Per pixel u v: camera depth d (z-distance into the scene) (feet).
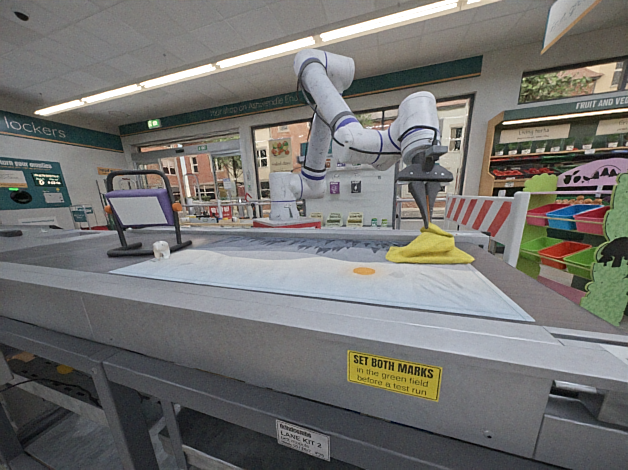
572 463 0.679
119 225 2.162
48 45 9.842
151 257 1.928
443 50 11.148
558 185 6.322
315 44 8.816
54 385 2.131
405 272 1.348
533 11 8.878
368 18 7.703
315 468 1.268
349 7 8.388
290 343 0.911
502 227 2.759
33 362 2.452
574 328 0.765
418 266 1.449
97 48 10.140
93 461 2.407
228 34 9.555
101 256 2.026
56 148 16.564
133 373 1.154
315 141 3.812
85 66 11.470
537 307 0.908
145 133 19.521
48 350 1.409
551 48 10.675
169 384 1.075
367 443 0.785
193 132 17.983
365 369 0.827
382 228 6.596
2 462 2.480
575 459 0.673
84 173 18.152
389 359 0.786
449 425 0.777
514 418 0.700
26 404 2.821
